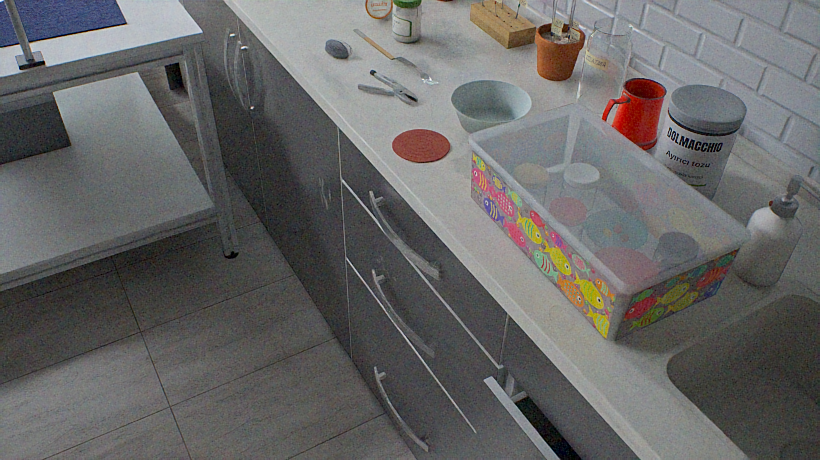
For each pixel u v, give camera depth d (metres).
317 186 1.750
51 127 2.405
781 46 1.210
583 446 1.037
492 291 1.102
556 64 1.512
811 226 1.196
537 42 1.508
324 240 1.848
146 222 2.183
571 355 0.981
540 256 1.080
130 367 2.064
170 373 2.051
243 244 2.466
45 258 2.057
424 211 1.225
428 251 1.294
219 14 2.033
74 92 2.746
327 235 1.811
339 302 1.915
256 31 1.734
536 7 1.739
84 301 2.254
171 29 1.893
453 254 1.208
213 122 2.071
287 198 2.035
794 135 1.243
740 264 1.088
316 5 1.811
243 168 2.409
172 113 3.082
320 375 2.056
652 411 0.915
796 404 1.130
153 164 2.406
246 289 2.306
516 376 1.151
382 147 1.346
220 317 2.214
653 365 0.971
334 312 1.992
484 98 1.443
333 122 1.507
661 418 0.907
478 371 1.274
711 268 0.993
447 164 1.309
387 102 1.467
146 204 2.248
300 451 1.871
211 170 2.163
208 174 2.170
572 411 1.032
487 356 1.223
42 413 1.942
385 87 1.512
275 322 2.203
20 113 2.326
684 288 0.992
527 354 1.095
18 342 2.125
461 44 1.665
